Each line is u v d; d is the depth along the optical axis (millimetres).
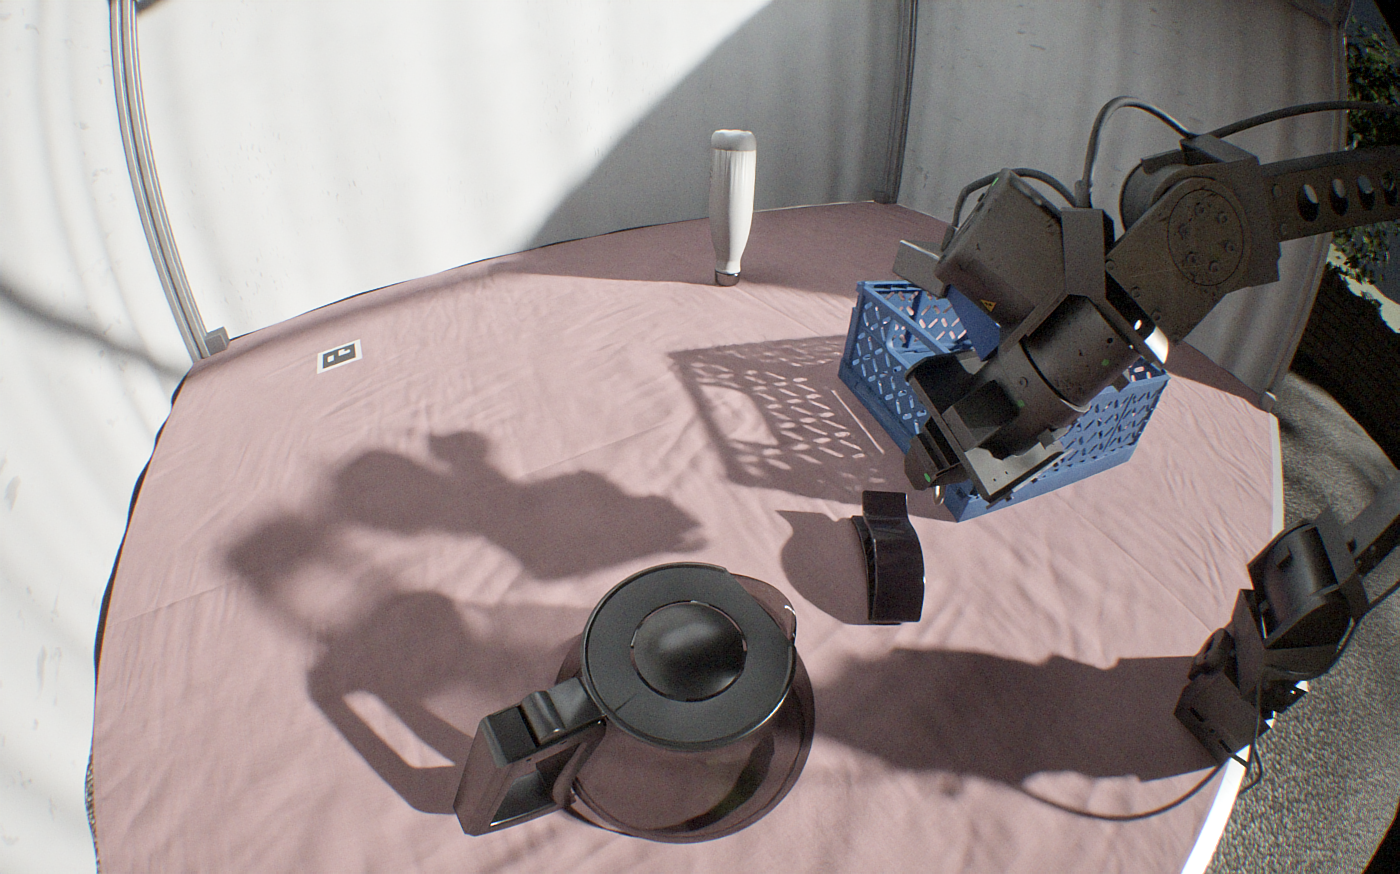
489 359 657
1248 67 339
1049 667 294
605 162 1000
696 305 777
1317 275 366
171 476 469
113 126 396
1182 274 134
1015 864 185
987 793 230
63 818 108
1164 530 379
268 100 595
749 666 212
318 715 279
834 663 324
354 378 632
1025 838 198
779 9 945
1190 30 430
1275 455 455
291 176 694
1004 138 1039
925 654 321
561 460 499
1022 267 189
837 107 1187
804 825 236
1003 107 997
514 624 354
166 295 618
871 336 532
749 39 969
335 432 538
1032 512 422
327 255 811
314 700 288
